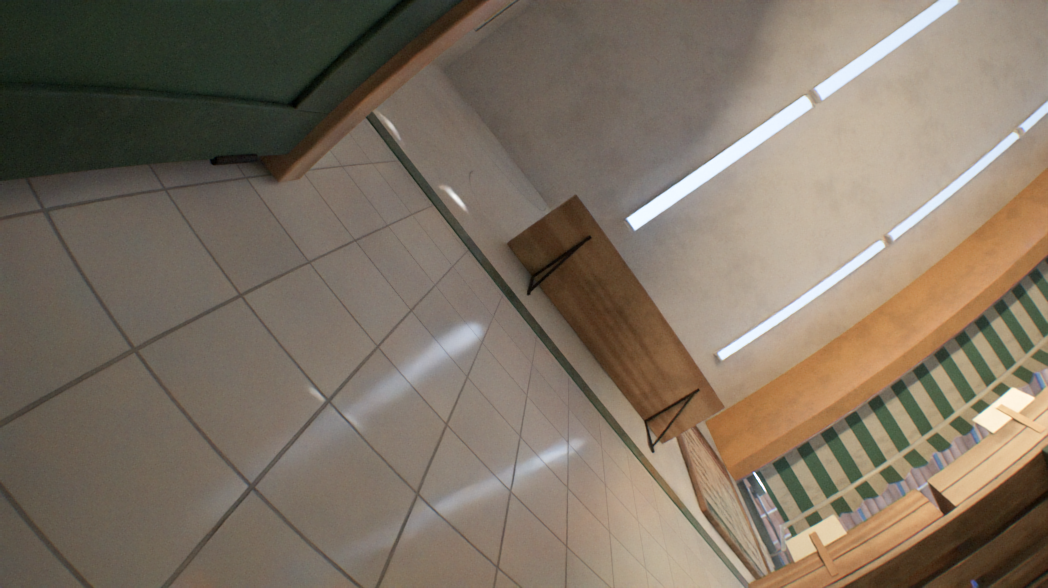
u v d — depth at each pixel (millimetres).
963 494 610
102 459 159
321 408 307
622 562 542
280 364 299
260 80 268
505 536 387
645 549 633
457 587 298
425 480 352
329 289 402
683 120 2187
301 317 347
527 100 2232
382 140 775
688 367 1138
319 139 398
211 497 197
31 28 109
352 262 464
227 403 242
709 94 2140
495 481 435
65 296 183
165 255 259
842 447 2183
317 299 379
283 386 289
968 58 1901
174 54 186
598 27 2106
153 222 263
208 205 321
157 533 162
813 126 2122
